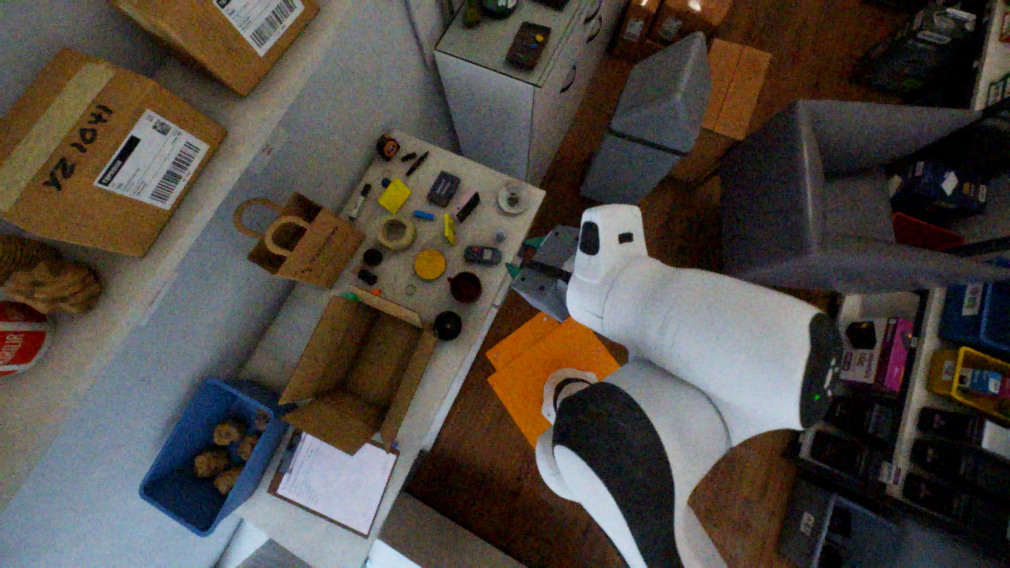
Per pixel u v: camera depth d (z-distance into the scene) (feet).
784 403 0.515
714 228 5.842
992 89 4.554
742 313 0.568
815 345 0.504
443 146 4.610
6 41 1.127
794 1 6.882
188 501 2.342
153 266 1.273
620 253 0.850
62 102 1.106
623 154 4.499
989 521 3.072
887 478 3.643
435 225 3.007
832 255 3.291
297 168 2.476
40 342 1.194
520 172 4.644
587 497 0.639
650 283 0.735
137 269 1.275
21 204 1.027
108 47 1.346
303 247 2.347
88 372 1.204
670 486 0.583
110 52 1.357
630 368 0.817
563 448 0.688
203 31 1.193
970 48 5.194
